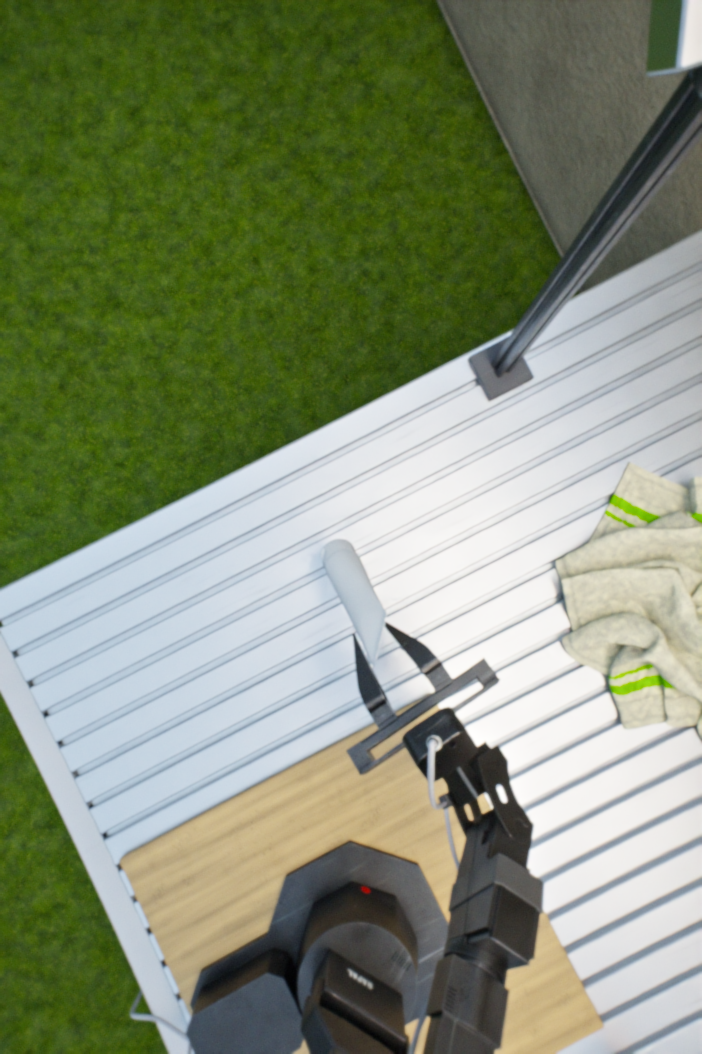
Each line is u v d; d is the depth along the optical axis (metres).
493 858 0.500
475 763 0.561
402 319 1.533
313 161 1.543
